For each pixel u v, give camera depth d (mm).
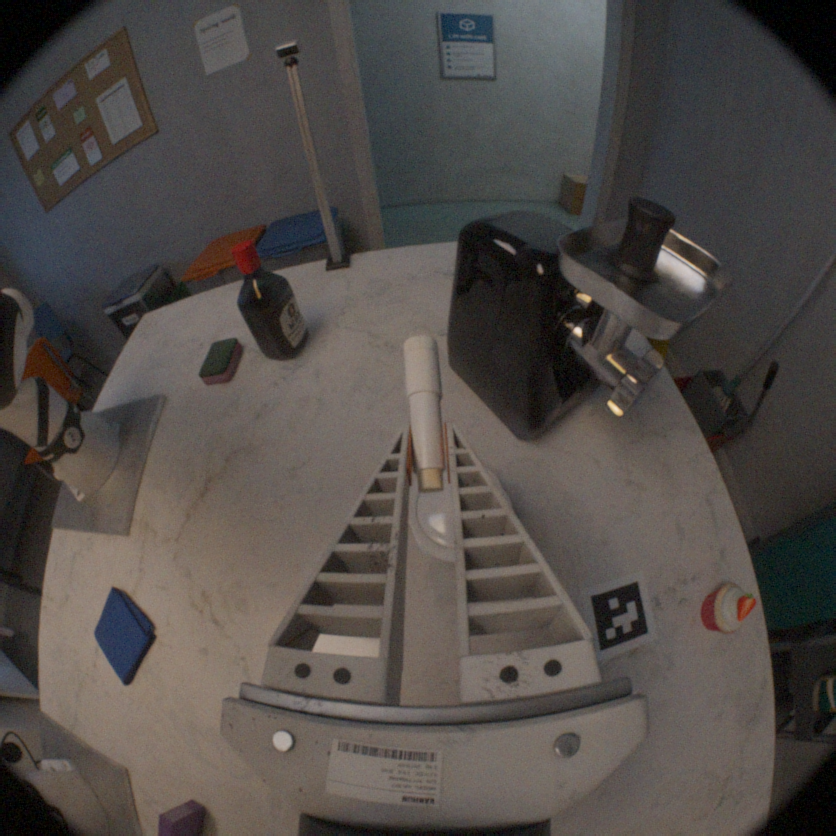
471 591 93
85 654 279
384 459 138
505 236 299
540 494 407
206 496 440
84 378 1854
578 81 1552
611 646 290
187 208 1202
